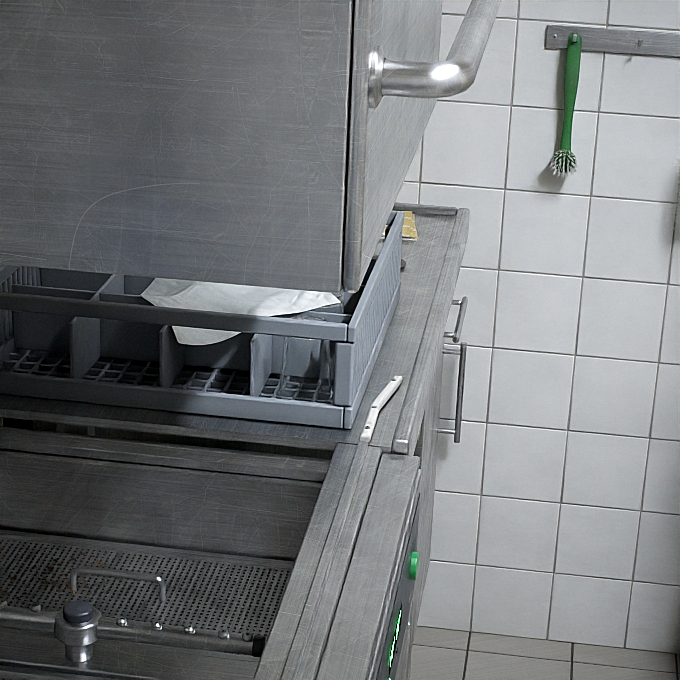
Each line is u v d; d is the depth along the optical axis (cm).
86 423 209.2
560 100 287.9
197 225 127.5
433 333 237.9
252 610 194.7
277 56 121.8
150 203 127.4
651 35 280.7
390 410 214.6
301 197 125.4
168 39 122.5
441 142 293.7
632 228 294.2
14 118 126.5
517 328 304.2
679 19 279.9
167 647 185.4
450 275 262.0
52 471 206.0
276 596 197.9
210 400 209.9
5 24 123.9
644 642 323.9
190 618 192.4
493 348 306.6
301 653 157.8
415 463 201.5
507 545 320.6
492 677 313.9
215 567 205.5
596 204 293.6
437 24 178.6
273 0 120.3
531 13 283.2
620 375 304.6
